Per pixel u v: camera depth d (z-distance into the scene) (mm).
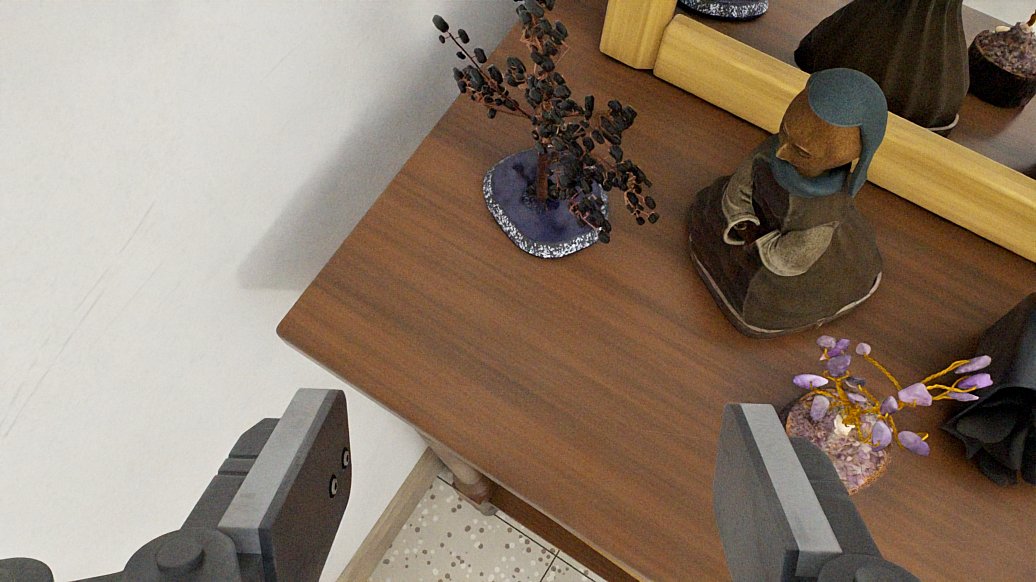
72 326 392
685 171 458
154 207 399
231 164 434
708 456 399
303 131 477
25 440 405
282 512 102
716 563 380
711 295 430
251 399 597
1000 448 359
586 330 425
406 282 439
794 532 99
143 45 342
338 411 129
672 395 411
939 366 411
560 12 502
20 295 353
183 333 477
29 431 404
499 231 448
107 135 350
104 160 356
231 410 579
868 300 425
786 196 342
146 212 396
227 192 444
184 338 480
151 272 423
